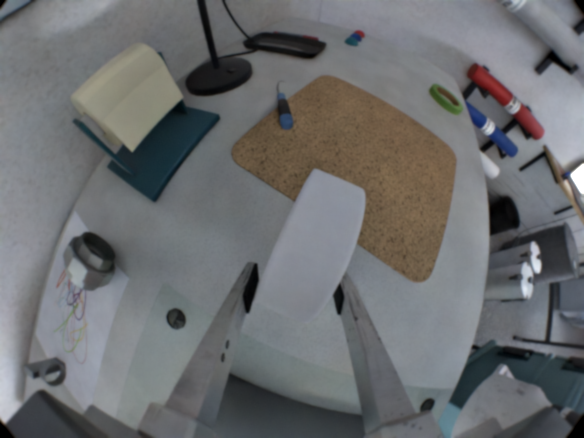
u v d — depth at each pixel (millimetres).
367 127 254
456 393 439
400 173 228
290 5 465
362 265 188
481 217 215
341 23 698
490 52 372
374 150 239
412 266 185
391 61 373
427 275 181
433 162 240
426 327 162
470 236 203
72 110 141
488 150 827
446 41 490
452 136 276
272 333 162
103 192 207
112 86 104
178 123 237
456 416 325
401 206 210
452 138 274
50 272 150
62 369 88
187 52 294
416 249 192
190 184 214
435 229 201
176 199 207
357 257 191
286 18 507
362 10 576
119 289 163
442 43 514
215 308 168
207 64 292
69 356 108
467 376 516
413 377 140
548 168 501
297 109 260
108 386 109
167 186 213
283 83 291
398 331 162
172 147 220
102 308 150
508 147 598
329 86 289
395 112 275
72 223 185
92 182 213
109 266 150
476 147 276
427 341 156
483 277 181
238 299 82
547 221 719
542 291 903
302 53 318
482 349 645
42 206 138
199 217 200
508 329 819
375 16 578
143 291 166
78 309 141
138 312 157
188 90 278
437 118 291
